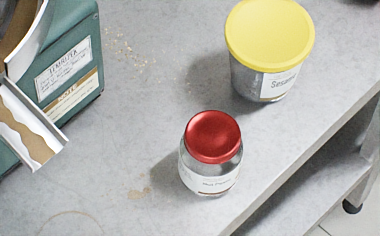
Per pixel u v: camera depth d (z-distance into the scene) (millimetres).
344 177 1756
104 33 1192
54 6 982
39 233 1061
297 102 1151
